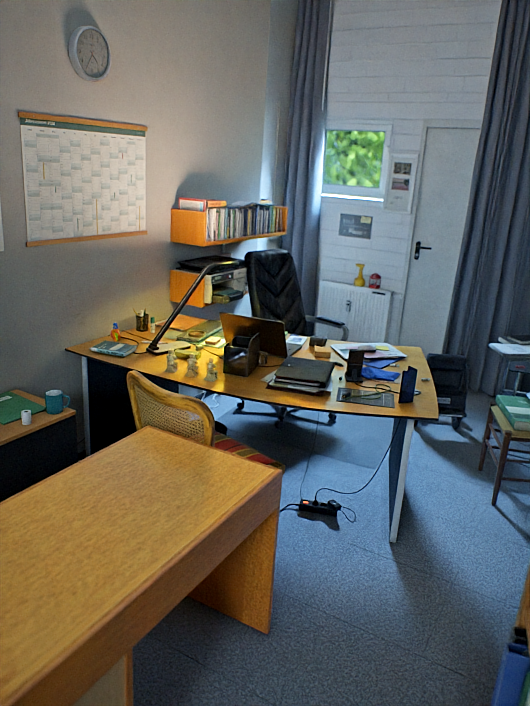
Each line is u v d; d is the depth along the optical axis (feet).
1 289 9.224
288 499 10.656
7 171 8.889
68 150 9.764
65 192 9.890
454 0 14.947
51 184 9.614
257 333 9.870
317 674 7.008
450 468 12.144
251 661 7.135
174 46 11.416
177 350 10.452
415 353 11.476
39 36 8.874
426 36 15.484
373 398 9.020
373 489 11.165
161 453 7.063
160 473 6.615
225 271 12.749
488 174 14.876
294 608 8.038
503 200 15.124
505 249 15.387
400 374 10.195
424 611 8.127
